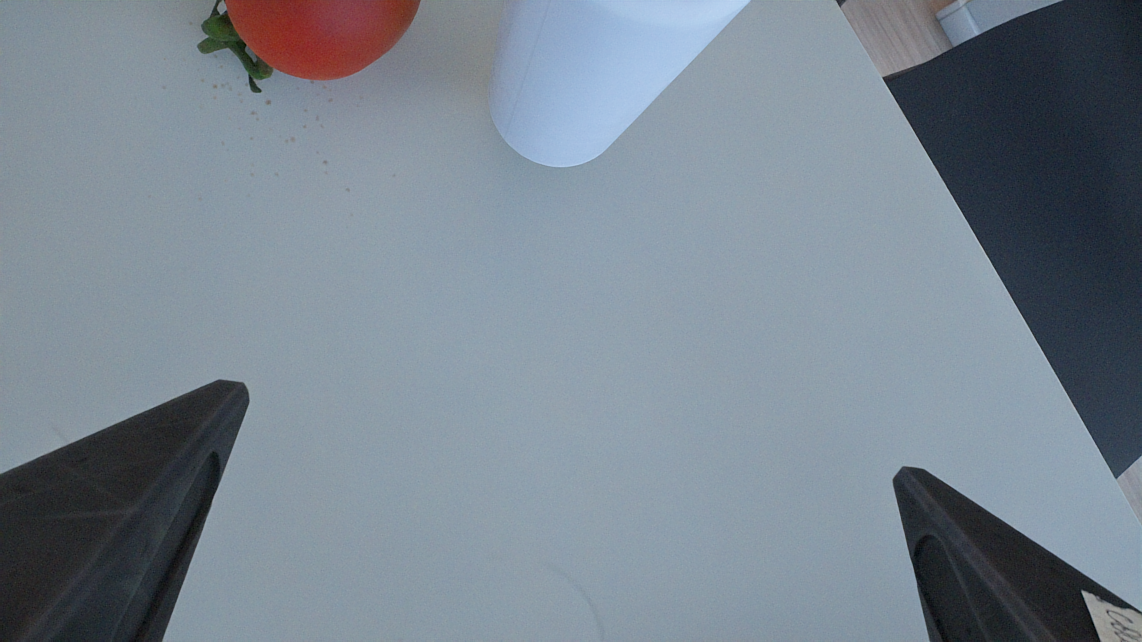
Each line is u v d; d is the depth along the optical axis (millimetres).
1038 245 693
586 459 294
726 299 304
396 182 282
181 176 269
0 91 259
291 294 275
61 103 263
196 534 80
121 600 64
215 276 271
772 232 308
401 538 281
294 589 274
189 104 270
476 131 288
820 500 311
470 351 286
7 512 63
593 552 294
